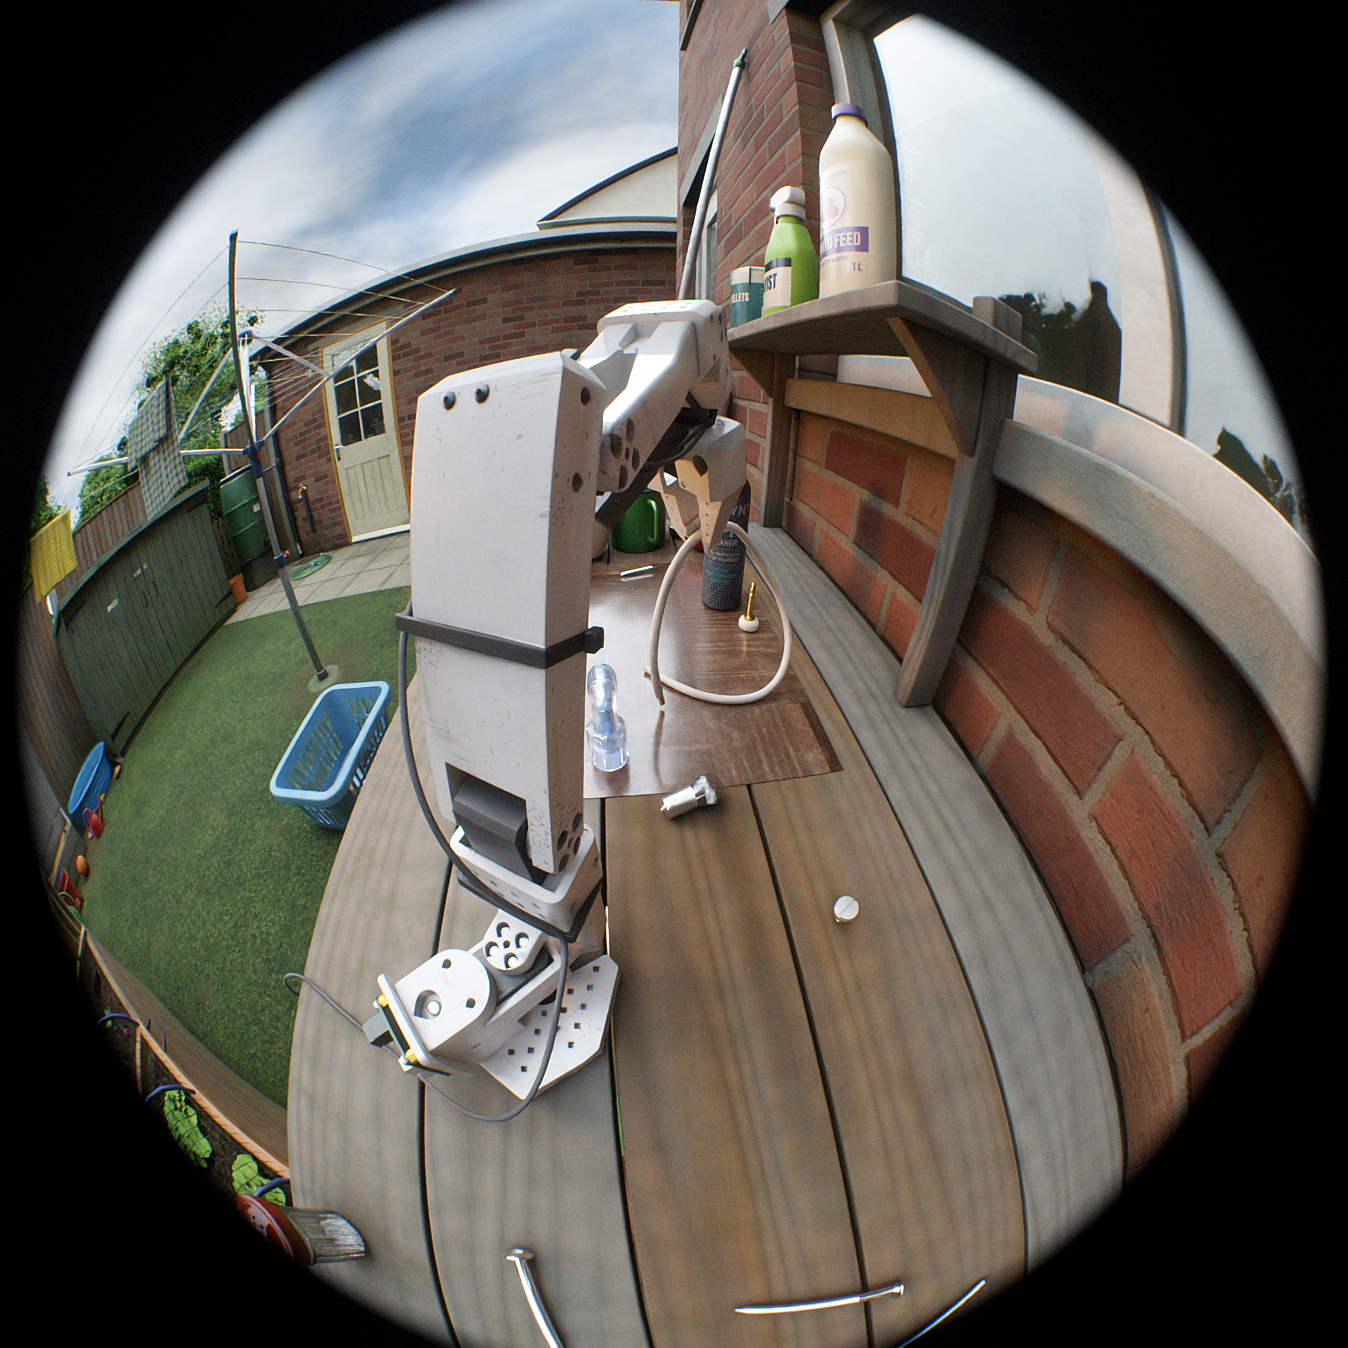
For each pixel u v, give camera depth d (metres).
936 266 0.647
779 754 0.330
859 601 0.540
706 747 0.337
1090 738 0.190
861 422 0.414
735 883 0.247
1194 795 0.088
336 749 1.397
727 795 0.301
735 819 0.285
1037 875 0.229
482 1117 0.102
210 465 2.405
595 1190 0.102
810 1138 0.122
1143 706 0.141
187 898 0.651
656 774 0.315
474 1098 0.133
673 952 0.212
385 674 1.800
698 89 0.612
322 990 0.153
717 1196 0.100
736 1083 0.152
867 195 0.165
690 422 0.224
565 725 0.114
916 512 0.390
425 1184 0.082
